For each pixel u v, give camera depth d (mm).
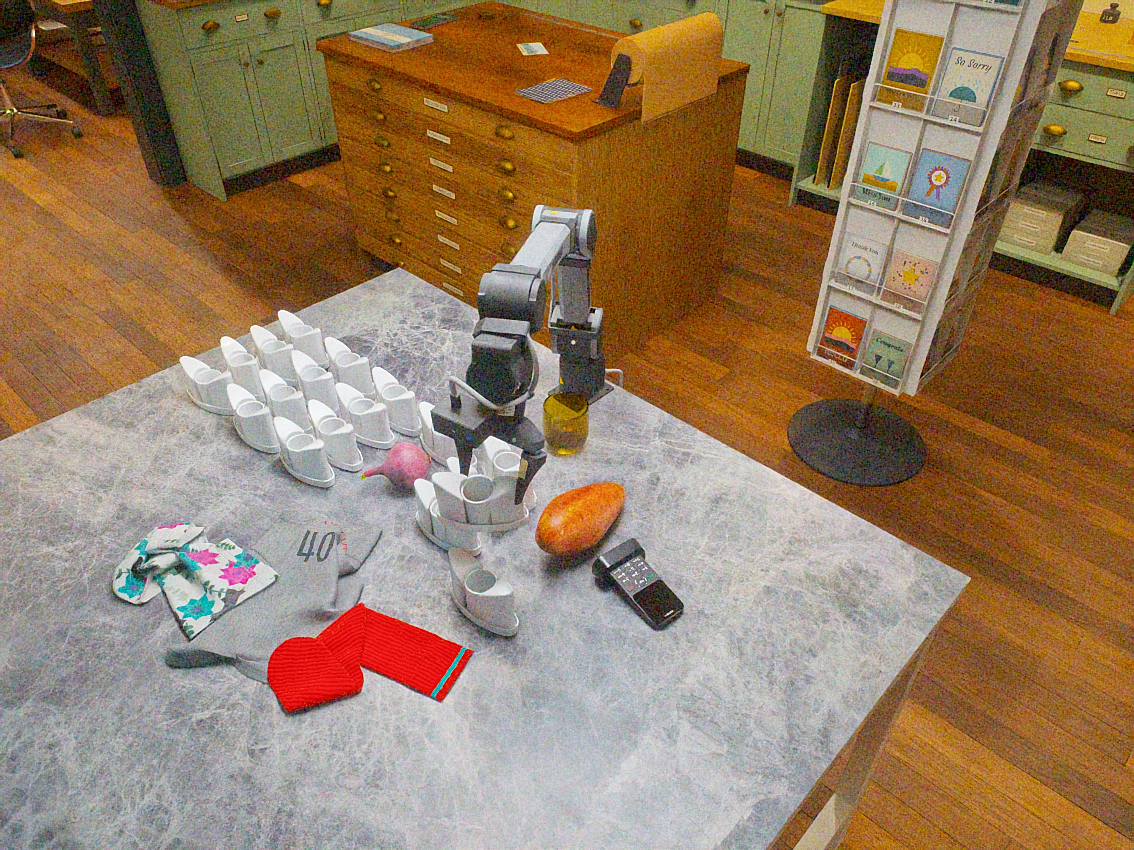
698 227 3121
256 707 1060
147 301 3441
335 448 1382
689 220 3054
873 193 2155
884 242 2216
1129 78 2973
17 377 3032
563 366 1497
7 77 5664
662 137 2714
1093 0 3436
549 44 3053
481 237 2950
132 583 1208
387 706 1061
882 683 1088
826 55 3745
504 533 1291
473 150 2762
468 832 940
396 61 2891
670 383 3008
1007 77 1842
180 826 945
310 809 960
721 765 1001
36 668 1105
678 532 1293
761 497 1353
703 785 982
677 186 2901
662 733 1033
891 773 1878
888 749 1922
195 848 927
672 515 1321
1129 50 3047
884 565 1242
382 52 2973
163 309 3393
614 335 3025
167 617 1168
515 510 1110
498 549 1266
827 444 2704
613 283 2875
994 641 2152
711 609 1179
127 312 3375
